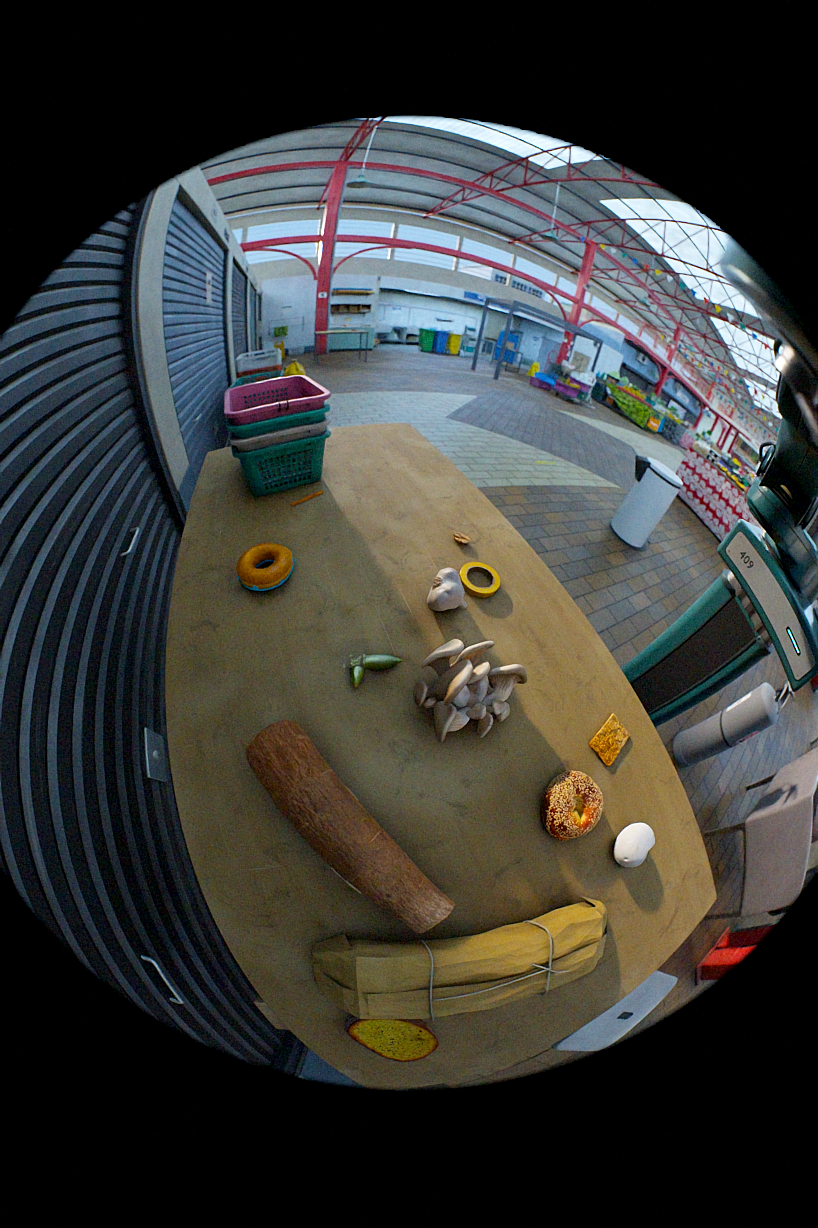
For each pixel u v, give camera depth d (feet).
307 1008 0.299
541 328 30.676
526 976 0.363
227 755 0.985
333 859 0.687
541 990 0.309
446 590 1.420
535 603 1.661
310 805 0.757
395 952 0.500
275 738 0.842
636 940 0.455
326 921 0.641
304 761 0.845
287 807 0.757
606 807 0.975
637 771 1.076
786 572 0.645
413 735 1.156
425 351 27.515
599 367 32.688
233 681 1.183
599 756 1.120
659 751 1.136
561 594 1.733
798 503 0.389
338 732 1.126
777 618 0.672
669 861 0.730
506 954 0.458
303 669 1.271
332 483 2.177
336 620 1.446
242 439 1.563
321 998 0.362
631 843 0.764
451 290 20.877
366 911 0.692
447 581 1.465
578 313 21.786
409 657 1.372
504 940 0.521
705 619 1.577
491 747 1.149
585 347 29.401
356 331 15.981
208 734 1.018
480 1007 0.291
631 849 0.744
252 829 0.826
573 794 0.932
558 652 1.472
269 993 0.319
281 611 1.438
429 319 30.966
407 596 1.585
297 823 0.741
